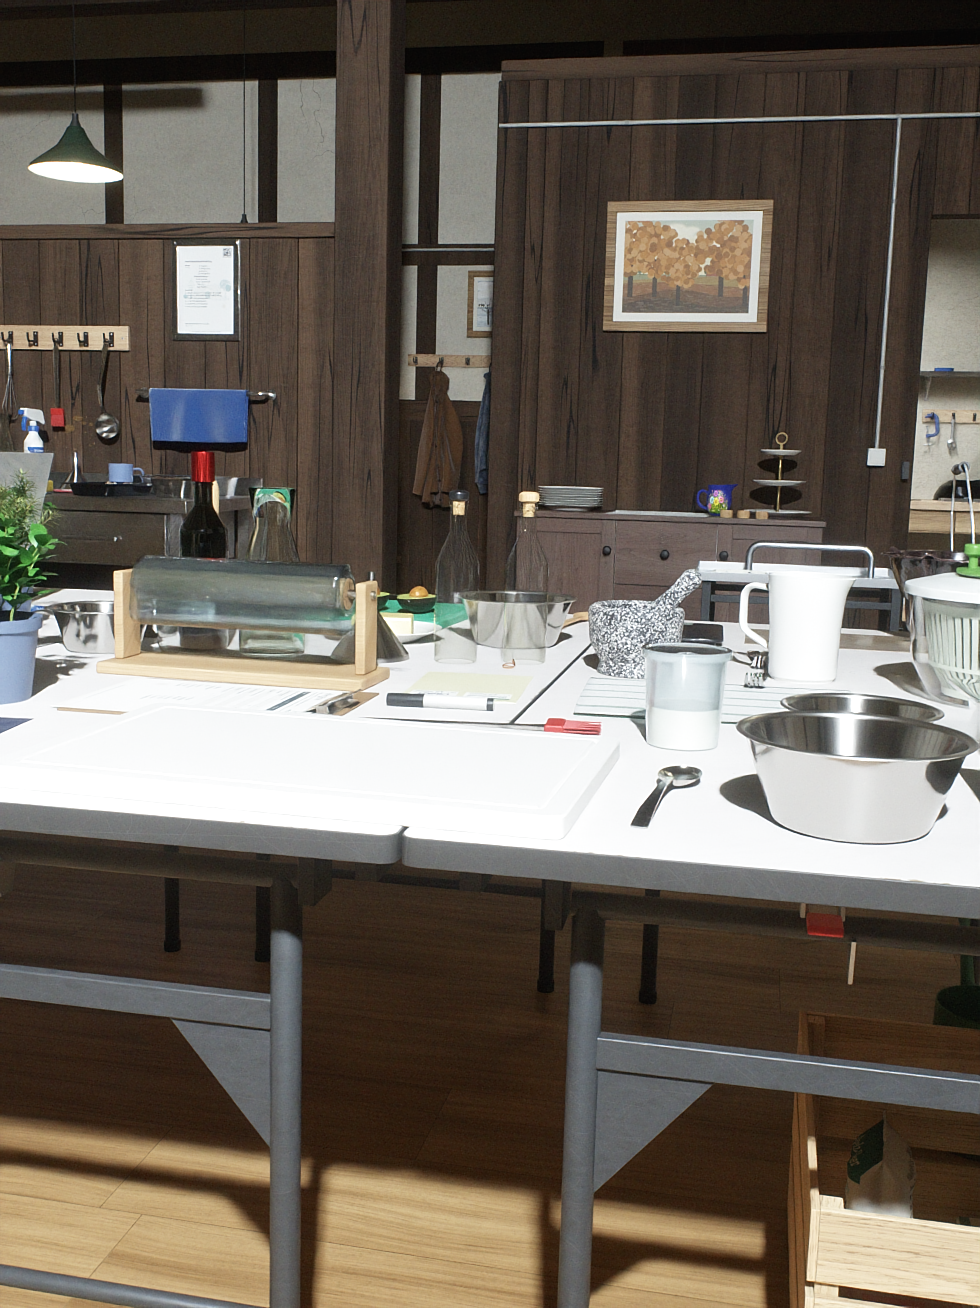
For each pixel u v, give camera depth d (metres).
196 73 8.814
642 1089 1.165
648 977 2.531
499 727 1.455
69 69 8.991
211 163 8.881
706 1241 1.766
